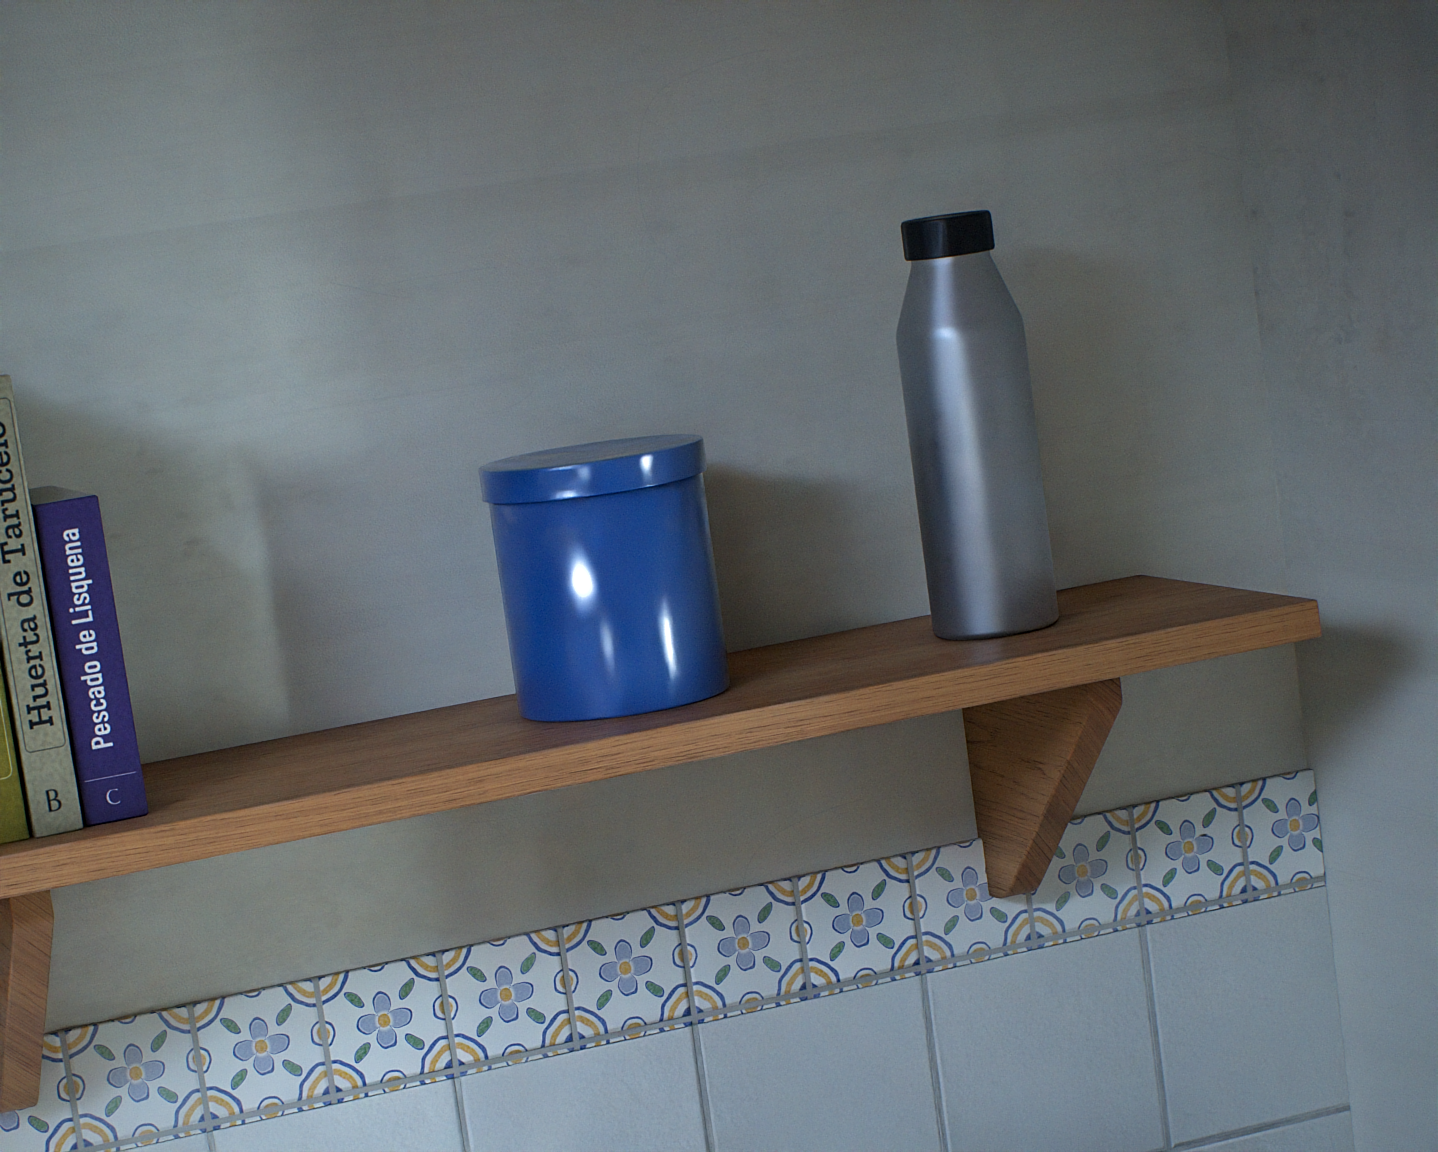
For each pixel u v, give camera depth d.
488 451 2.324
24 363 2.227
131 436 2.252
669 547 2.189
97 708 2.075
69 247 2.228
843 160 2.377
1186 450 2.476
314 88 2.264
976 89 2.401
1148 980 2.500
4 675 2.062
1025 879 2.420
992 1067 2.471
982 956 2.458
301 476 2.288
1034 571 2.290
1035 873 2.417
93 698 2.074
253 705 2.294
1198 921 2.507
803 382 2.385
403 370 2.301
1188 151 2.453
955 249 2.262
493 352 2.318
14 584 2.047
